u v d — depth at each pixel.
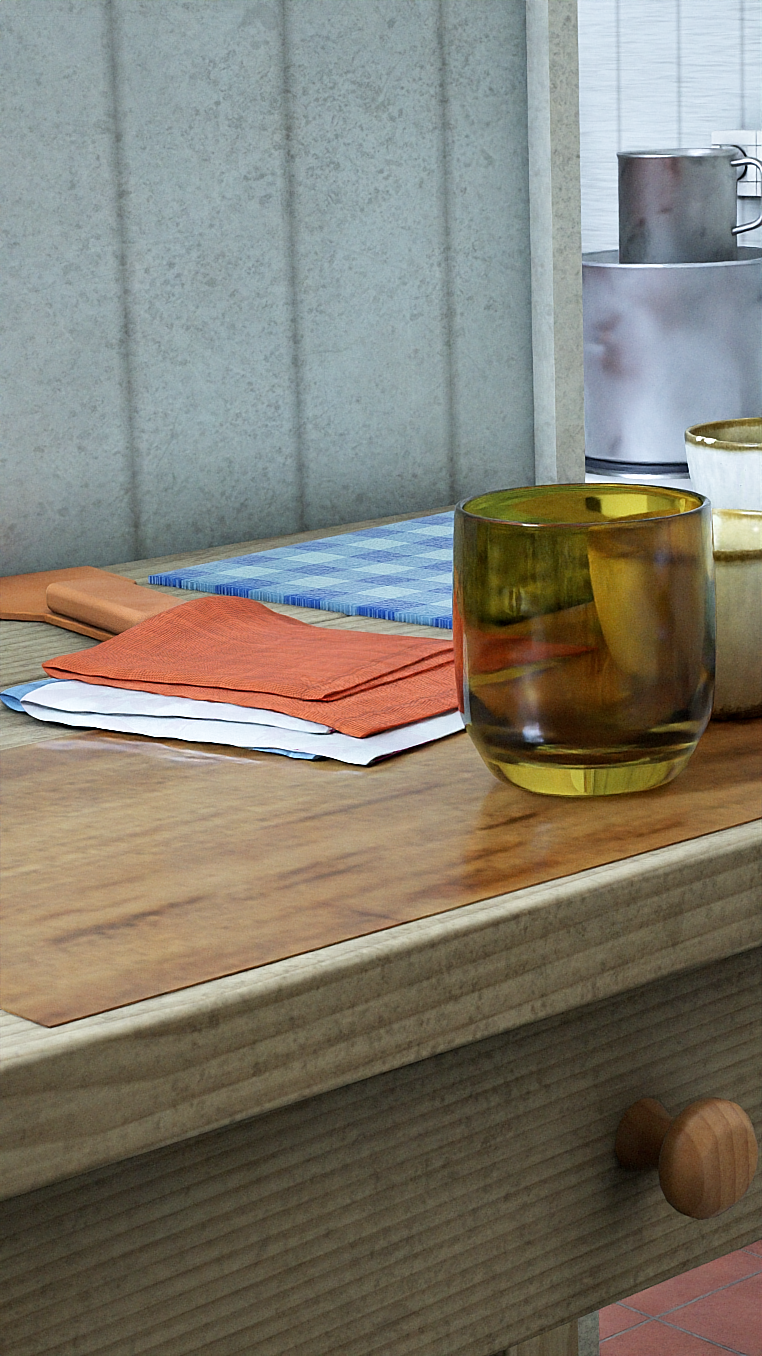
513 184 1.431
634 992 0.847
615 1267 0.858
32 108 1.243
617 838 0.842
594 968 0.806
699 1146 0.825
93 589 1.156
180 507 1.325
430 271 1.404
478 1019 0.779
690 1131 0.826
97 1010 0.709
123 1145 0.705
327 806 0.886
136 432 1.303
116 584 1.164
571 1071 0.834
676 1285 2.454
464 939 0.771
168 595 1.139
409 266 1.394
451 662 1.035
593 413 3.014
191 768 0.936
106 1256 0.731
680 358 2.950
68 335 1.271
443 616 1.147
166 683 1.009
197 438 1.325
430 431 1.418
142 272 1.293
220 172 1.313
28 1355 0.719
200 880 0.814
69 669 1.027
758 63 3.267
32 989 0.726
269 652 1.043
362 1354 0.795
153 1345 0.745
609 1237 0.854
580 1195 0.844
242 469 1.345
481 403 1.438
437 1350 0.814
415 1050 0.765
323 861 0.829
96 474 1.291
